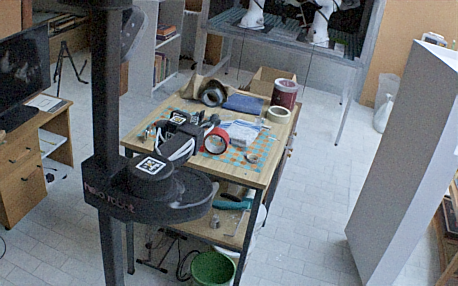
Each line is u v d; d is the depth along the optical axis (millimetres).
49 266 1716
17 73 1752
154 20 2999
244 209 1581
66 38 3813
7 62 1655
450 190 2091
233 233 1507
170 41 3641
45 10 4353
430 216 1552
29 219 1949
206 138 1341
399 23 3391
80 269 1741
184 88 1811
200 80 1739
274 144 1489
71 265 1750
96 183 713
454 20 3163
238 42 4076
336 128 3368
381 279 1771
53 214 2017
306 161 2839
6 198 1702
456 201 1904
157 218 708
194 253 1951
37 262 1719
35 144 1838
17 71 1747
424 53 1464
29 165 1830
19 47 1705
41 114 1894
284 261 1981
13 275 1617
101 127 664
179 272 1831
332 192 2554
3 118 1760
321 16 2708
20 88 1808
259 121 1576
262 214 1991
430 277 1955
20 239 1816
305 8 3516
